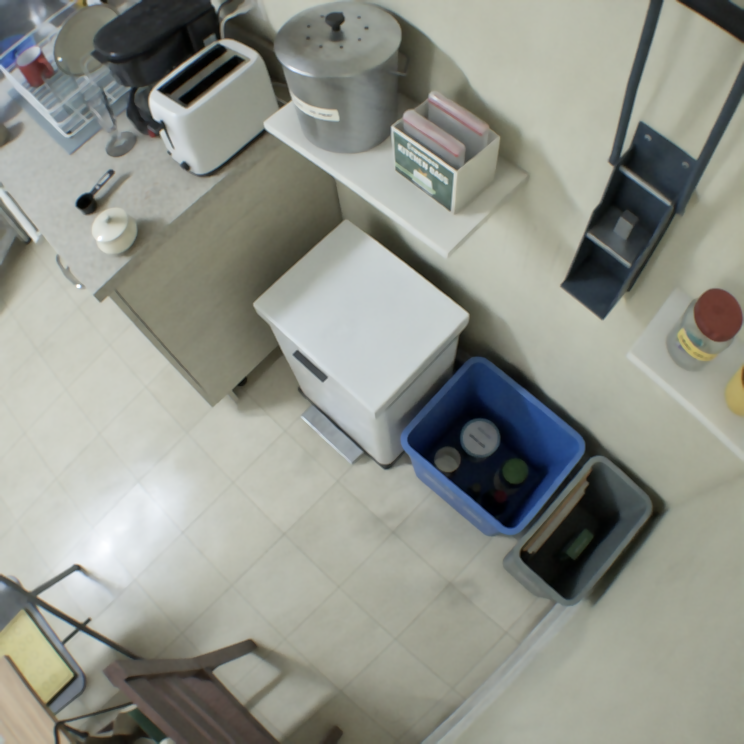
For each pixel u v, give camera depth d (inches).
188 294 56.25
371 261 57.51
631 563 55.33
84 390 82.15
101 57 42.15
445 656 66.42
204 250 53.77
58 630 69.95
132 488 76.58
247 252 59.14
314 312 56.06
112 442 79.07
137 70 43.22
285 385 80.16
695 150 26.38
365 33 33.50
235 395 77.85
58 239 47.94
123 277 47.17
